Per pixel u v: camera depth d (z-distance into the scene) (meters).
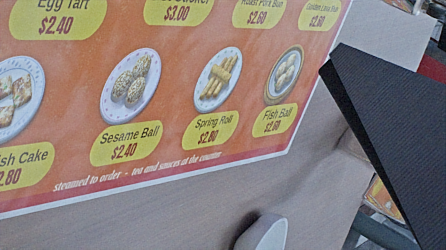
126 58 0.354
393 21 0.592
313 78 0.520
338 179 0.653
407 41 0.636
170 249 0.474
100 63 0.341
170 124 0.408
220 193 0.492
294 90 0.506
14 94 0.307
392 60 0.627
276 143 0.521
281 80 0.485
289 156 0.551
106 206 0.398
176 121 0.411
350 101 0.082
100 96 0.351
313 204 0.633
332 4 0.493
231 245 0.542
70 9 0.310
